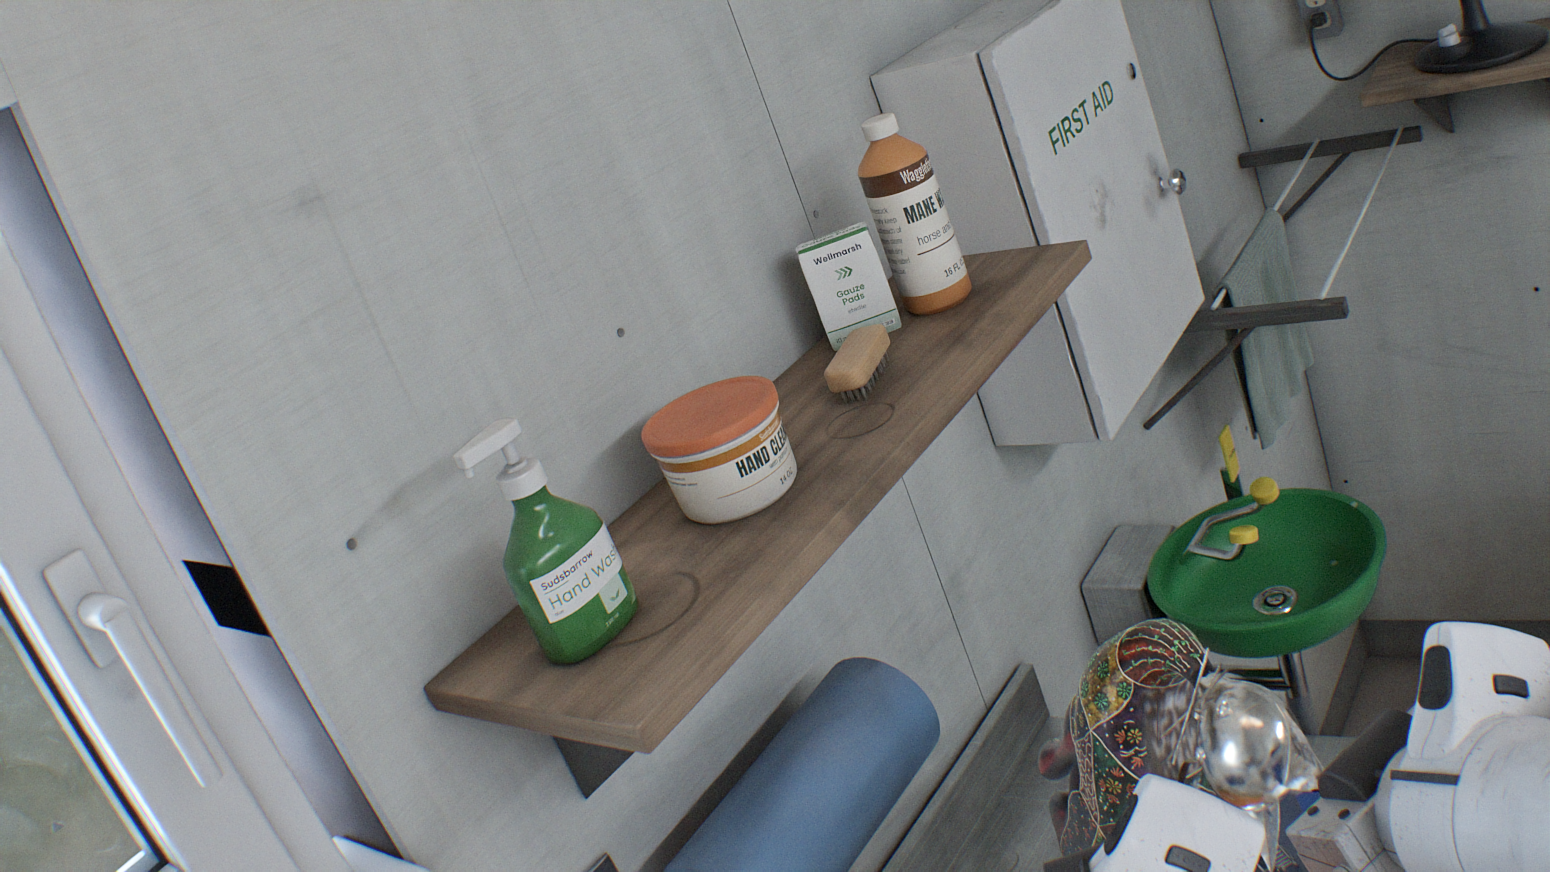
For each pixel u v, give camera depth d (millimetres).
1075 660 1639
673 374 1132
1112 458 1781
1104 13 1563
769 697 1178
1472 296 2258
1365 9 2163
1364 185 2289
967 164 1397
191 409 786
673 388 1130
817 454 1040
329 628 842
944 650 1408
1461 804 511
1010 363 1474
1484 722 544
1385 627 2625
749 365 1212
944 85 1372
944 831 1328
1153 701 829
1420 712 570
